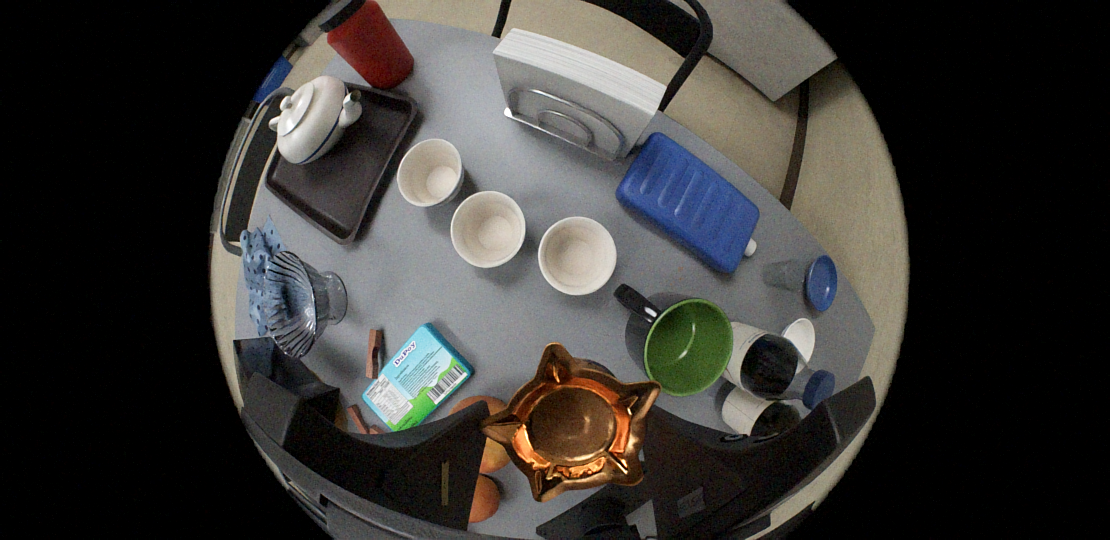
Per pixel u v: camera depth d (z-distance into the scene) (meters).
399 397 0.351
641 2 0.409
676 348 0.368
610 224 0.371
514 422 0.126
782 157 1.122
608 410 0.129
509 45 0.239
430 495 0.069
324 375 0.366
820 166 0.864
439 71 0.364
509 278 0.370
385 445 0.057
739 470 0.051
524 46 0.239
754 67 0.955
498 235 0.362
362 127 0.360
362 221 0.349
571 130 0.352
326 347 0.366
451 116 0.365
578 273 0.364
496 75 0.366
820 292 0.370
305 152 0.291
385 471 0.052
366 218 0.365
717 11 0.768
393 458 0.057
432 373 0.351
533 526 0.375
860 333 0.383
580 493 0.375
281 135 0.251
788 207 1.036
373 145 0.361
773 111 1.119
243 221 0.446
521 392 0.121
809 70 0.687
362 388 0.368
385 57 0.289
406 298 0.368
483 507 0.306
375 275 0.366
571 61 0.240
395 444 0.064
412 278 0.367
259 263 0.328
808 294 0.355
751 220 0.339
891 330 0.308
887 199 0.405
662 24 0.437
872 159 0.488
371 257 0.366
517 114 0.363
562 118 0.329
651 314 0.287
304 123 0.262
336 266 0.365
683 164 0.336
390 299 0.367
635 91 0.242
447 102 0.365
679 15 0.383
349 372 0.367
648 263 0.372
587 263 0.364
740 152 1.118
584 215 0.370
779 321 0.377
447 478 0.083
